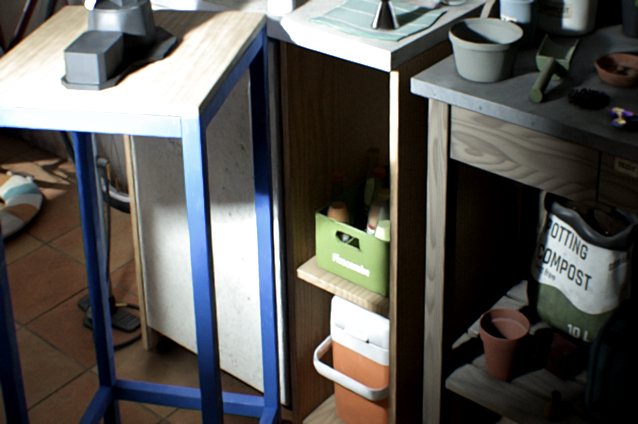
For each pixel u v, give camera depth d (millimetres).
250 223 2462
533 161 1931
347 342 2461
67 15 2186
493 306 2460
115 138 3761
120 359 2894
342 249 2349
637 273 2482
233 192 2472
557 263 2316
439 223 2110
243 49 1998
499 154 1978
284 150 2323
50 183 3839
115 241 3459
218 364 1937
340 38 2082
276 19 2192
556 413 2096
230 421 2658
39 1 3844
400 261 2203
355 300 2321
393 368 2287
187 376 2823
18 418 2057
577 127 1801
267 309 2369
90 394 2761
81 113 1789
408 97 2096
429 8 2221
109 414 2570
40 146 4115
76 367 2864
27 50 2006
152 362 2880
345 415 2549
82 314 3089
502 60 1964
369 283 2322
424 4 2258
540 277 2359
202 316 1881
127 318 3041
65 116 1797
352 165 2520
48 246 3441
